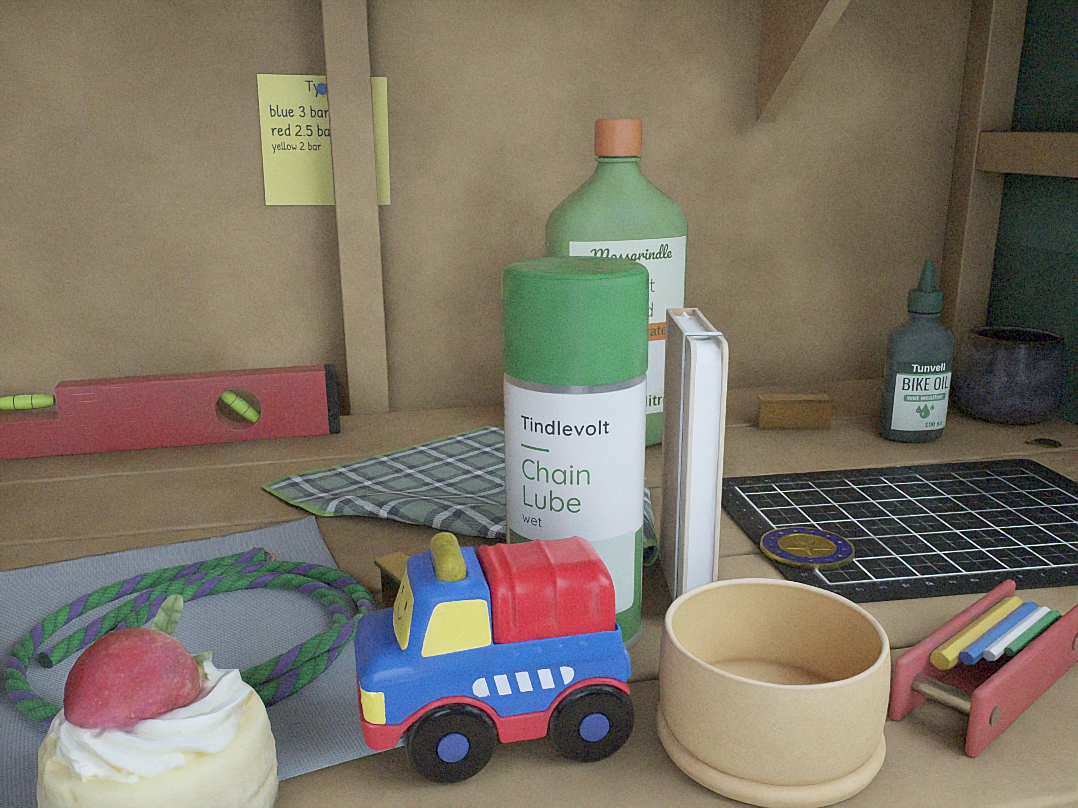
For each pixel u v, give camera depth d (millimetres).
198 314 797
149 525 591
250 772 321
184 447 732
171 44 737
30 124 733
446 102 790
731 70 831
